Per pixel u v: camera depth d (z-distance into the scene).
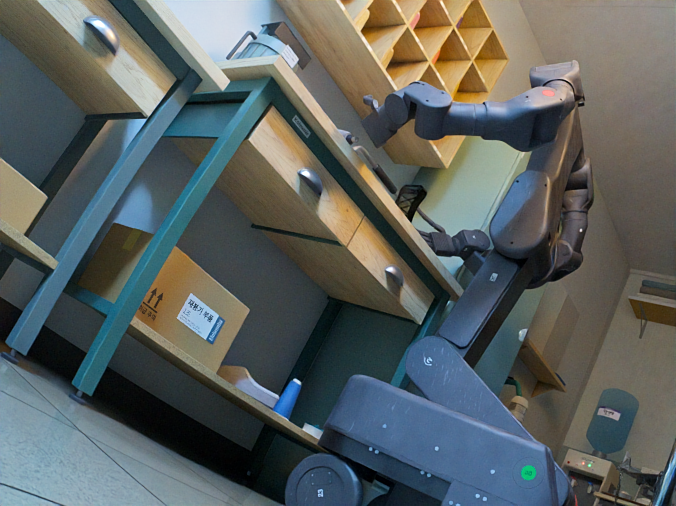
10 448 0.475
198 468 1.434
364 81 2.202
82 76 1.220
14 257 1.328
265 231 2.011
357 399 1.451
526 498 1.285
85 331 1.614
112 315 1.224
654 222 4.450
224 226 1.997
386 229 1.932
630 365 4.749
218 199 1.957
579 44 3.289
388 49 2.109
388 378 2.278
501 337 2.717
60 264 1.123
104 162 1.584
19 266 1.412
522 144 1.569
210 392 2.045
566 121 1.938
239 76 1.520
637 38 3.085
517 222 1.769
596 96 3.593
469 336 1.699
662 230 4.493
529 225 1.758
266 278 2.188
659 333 4.795
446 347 1.650
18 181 1.078
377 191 1.800
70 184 1.505
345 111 2.360
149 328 1.296
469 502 1.299
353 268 1.954
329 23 1.980
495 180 2.584
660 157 3.823
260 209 1.850
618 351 4.842
